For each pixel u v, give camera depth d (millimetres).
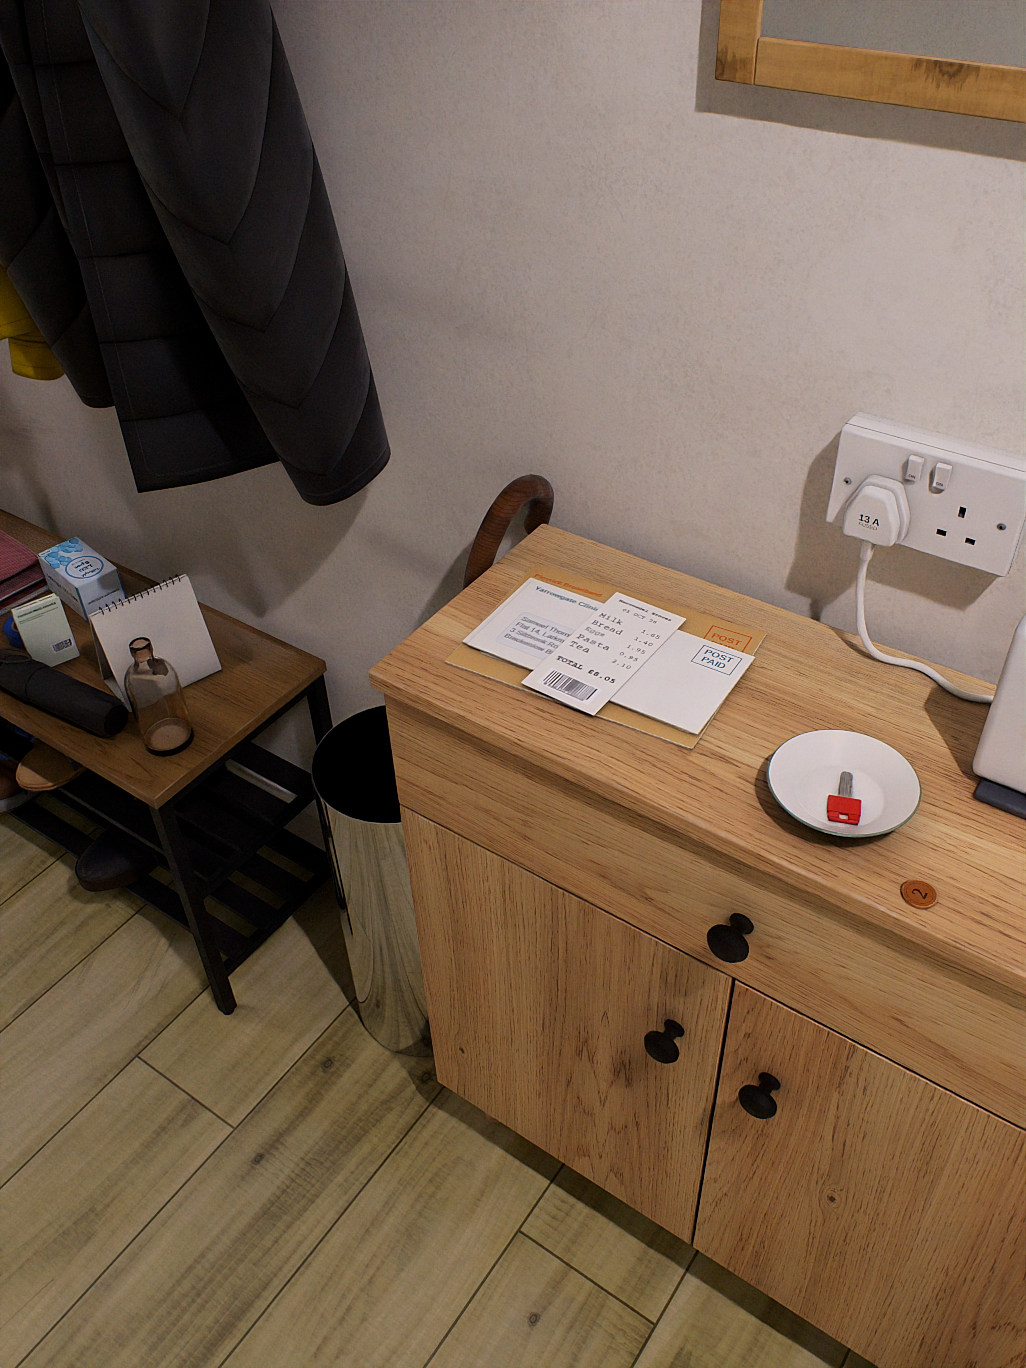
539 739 932
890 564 985
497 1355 1331
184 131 861
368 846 1332
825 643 1010
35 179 1131
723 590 1071
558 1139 1332
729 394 984
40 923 1814
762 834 850
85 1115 1569
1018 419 853
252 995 1702
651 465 1075
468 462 1213
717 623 1032
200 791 1822
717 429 1011
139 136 879
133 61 841
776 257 892
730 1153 1121
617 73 884
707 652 996
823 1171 1042
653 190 920
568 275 1011
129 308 1096
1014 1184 894
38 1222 1463
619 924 1011
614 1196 1463
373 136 1050
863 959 850
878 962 842
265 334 997
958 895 803
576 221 977
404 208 1075
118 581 1625
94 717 1419
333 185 1109
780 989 928
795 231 872
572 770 913
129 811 1615
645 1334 1342
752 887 878
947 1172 935
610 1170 1298
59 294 1214
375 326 1181
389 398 1228
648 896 962
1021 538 889
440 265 1088
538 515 1164
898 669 981
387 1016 1565
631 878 962
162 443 1179
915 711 942
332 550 1439
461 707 964
